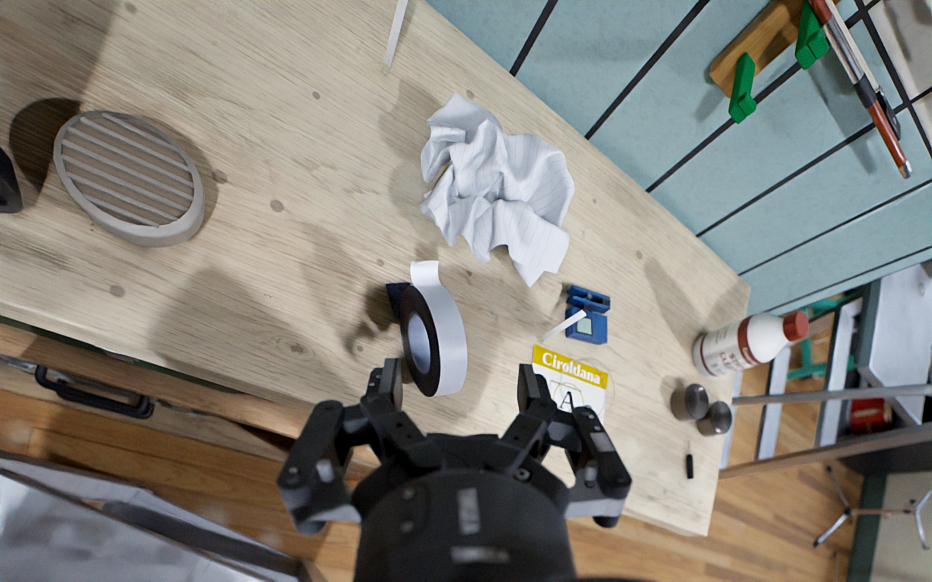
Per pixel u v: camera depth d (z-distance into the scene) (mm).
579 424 203
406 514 125
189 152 289
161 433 919
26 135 246
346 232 349
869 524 2665
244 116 303
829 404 1172
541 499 143
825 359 2373
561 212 392
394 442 170
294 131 321
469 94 390
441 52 373
